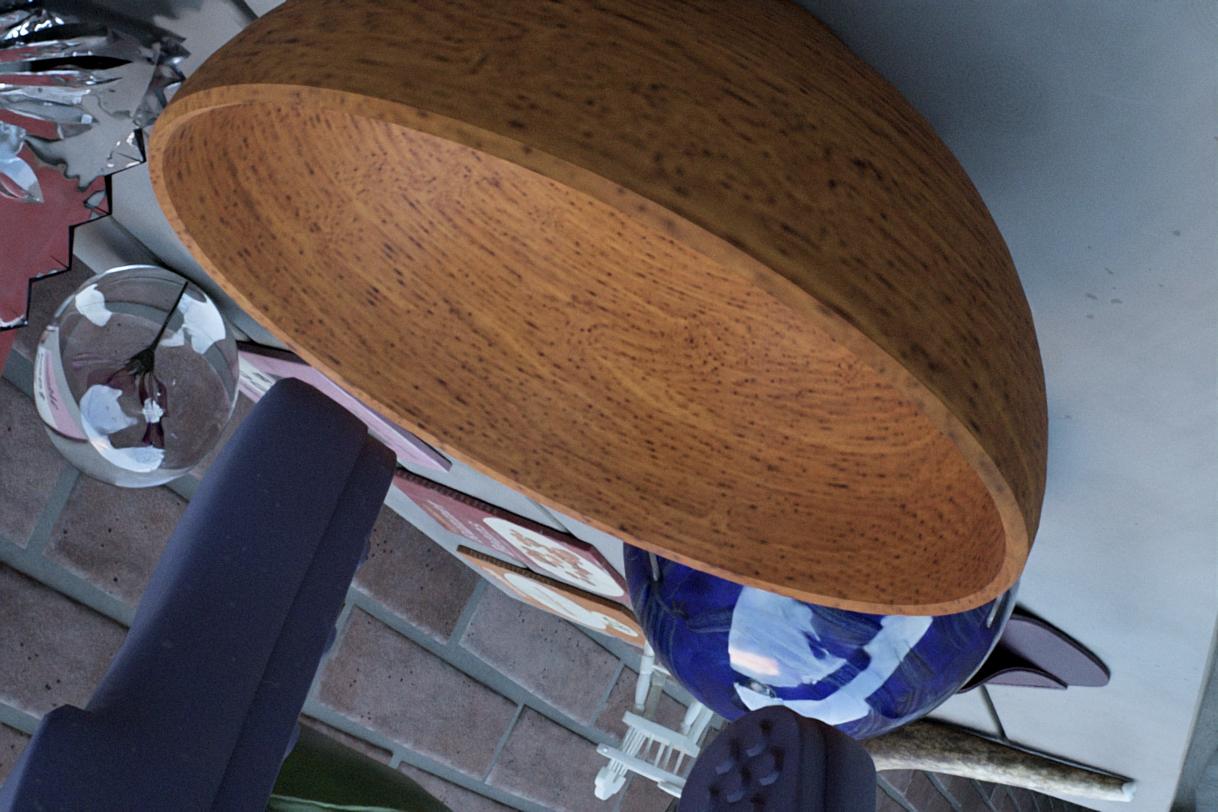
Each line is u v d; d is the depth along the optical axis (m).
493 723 0.857
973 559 0.150
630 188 0.093
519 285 0.199
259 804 0.065
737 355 0.195
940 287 0.103
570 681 0.935
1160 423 0.195
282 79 0.102
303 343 0.187
